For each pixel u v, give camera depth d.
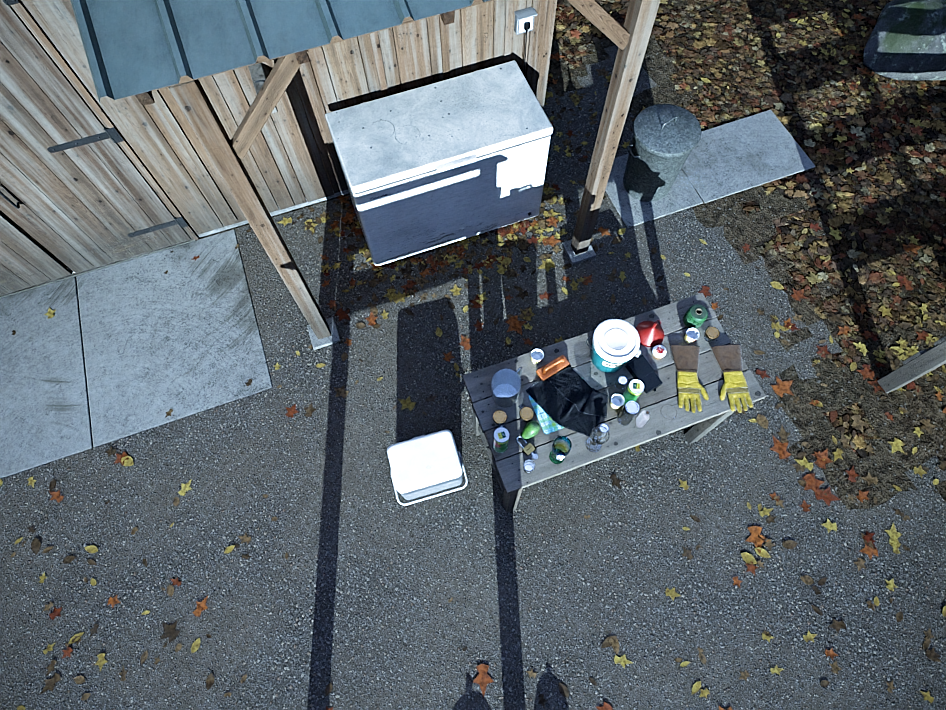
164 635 3.115
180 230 4.038
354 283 3.975
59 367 3.779
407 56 3.467
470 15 3.378
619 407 2.719
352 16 1.806
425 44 3.439
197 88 2.017
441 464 3.111
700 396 2.746
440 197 3.580
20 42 2.711
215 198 3.898
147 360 3.783
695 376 2.769
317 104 3.519
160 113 3.243
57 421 3.628
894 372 3.448
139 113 3.202
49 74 2.873
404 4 1.805
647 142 3.724
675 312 2.930
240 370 3.737
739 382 2.750
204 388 3.693
